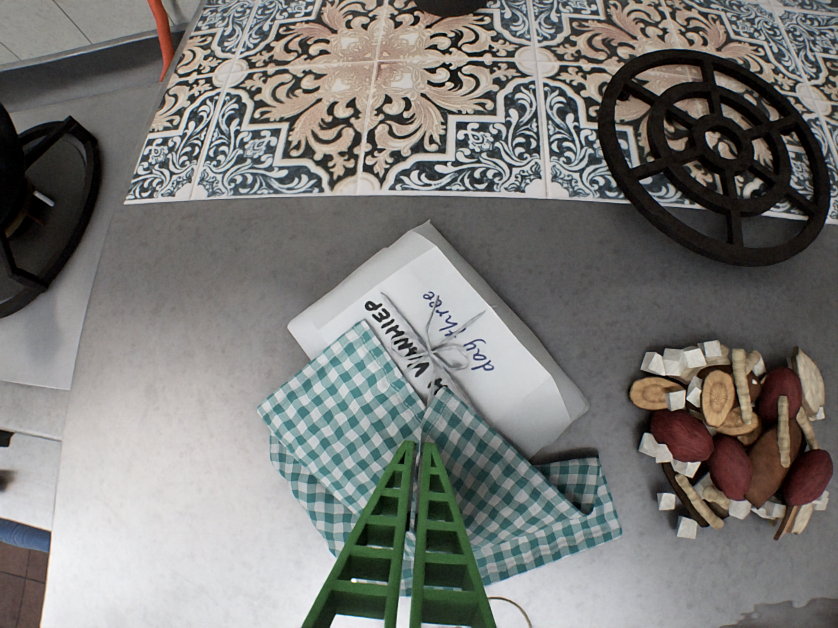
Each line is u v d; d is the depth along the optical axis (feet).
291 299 0.889
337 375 0.729
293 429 0.728
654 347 0.816
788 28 1.052
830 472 0.606
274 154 0.993
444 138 0.974
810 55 1.017
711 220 0.883
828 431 0.738
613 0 1.094
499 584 0.715
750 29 1.051
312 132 1.004
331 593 0.356
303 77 1.060
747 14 1.072
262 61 1.092
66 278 1.249
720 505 0.673
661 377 0.757
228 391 0.843
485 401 0.692
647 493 0.741
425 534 0.421
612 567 0.709
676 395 0.713
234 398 0.838
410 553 0.640
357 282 0.796
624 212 0.900
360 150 0.979
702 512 0.673
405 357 0.701
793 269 0.840
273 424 0.736
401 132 0.986
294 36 1.113
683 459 0.681
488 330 0.727
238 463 0.802
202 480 0.796
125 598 0.731
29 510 1.353
